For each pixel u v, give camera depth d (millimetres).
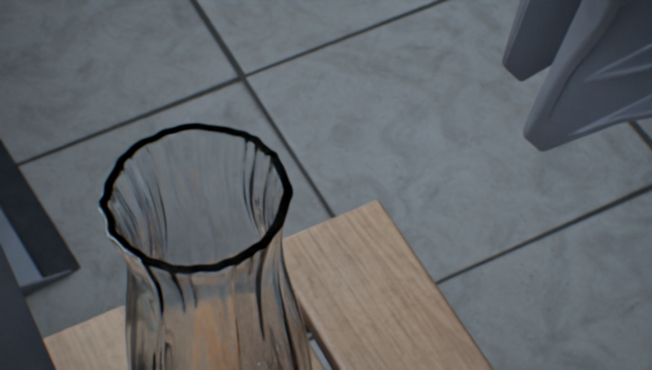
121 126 1768
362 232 724
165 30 1873
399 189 1689
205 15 1890
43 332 1573
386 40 1848
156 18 1888
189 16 1889
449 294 1590
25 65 1838
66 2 1912
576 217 1656
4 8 1907
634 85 417
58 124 1771
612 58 406
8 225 1664
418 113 1766
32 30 1879
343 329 686
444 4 1889
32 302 1599
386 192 1686
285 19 1880
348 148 1732
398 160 1718
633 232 1639
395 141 1737
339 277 706
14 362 440
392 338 683
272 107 1778
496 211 1664
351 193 1687
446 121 1756
